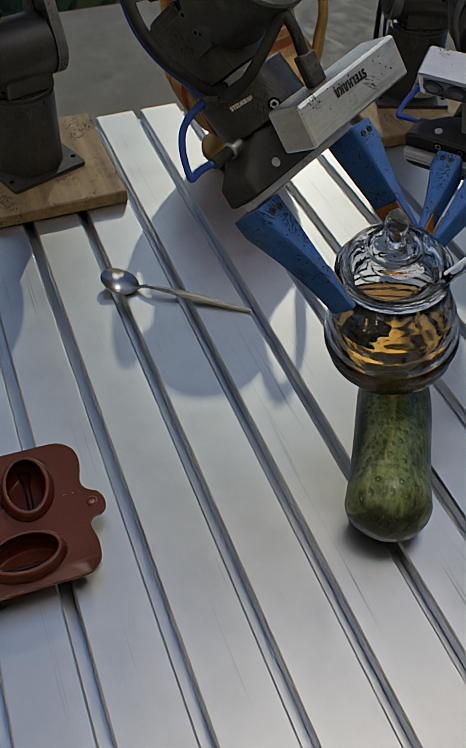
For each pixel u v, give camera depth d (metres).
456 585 0.539
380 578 0.541
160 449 0.612
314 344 0.695
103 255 0.785
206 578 0.538
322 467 0.604
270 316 0.718
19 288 0.735
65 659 0.497
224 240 0.793
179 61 0.501
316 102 0.443
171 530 0.563
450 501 0.590
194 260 0.770
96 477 0.592
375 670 0.505
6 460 0.579
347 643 0.509
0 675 0.489
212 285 0.746
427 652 0.506
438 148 0.629
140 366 0.671
